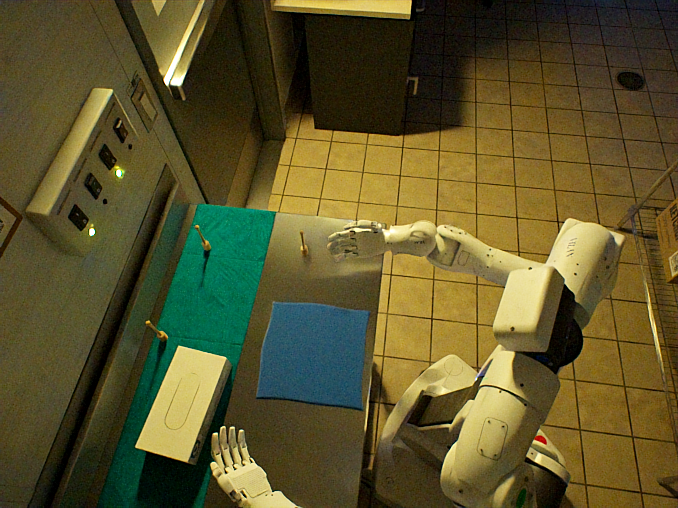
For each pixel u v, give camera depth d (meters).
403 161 2.616
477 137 2.689
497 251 1.132
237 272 1.301
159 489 1.042
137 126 1.151
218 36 1.862
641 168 2.554
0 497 0.832
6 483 0.846
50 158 0.867
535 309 0.647
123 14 1.033
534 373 0.674
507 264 1.110
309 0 2.111
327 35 2.201
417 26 3.183
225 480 0.854
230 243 1.347
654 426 1.913
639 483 1.815
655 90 2.836
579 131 2.692
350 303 1.249
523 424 0.648
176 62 1.499
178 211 1.343
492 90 2.870
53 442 0.963
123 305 1.166
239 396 1.138
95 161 0.927
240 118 2.240
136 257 1.203
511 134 2.694
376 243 1.217
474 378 1.646
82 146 0.885
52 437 0.959
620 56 2.990
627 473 1.832
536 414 0.660
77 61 0.911
